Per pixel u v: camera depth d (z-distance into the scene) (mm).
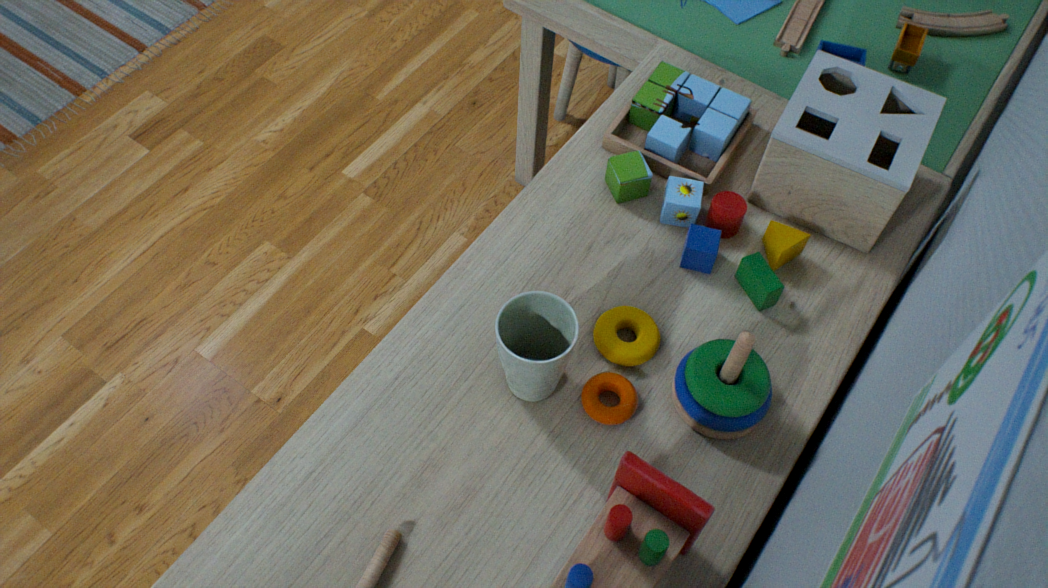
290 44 2006
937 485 325
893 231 1057
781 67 1296
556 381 883
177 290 1631
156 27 2011
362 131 1867
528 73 1546
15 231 1691
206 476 1437
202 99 1901
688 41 1320
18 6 2033
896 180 939
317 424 892
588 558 763
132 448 1458
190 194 1756
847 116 989
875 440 559
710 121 1082
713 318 980
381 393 913
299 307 1621
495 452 882
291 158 1818
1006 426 283
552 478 869
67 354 1550
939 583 254
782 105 1168
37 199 1735
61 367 1535
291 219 1732
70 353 1551
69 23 2008
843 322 983
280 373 1545
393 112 1901
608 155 1107
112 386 1519
